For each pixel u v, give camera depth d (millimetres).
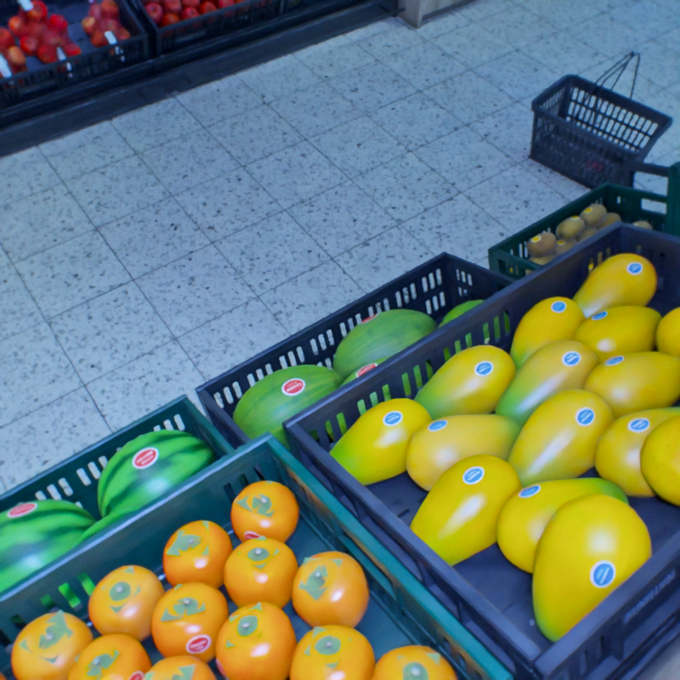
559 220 1579
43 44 2443
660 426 628
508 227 2412
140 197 2473
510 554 636
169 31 2633
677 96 2928
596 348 835
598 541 538
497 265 1489
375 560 606
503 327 933
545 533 583
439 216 2441
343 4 3091
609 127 2784
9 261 2267
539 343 870
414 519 694
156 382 1985
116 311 2145
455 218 2436
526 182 2564
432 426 753
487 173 2592
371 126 2759
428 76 2988
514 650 511
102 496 1050
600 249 991
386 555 598
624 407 752
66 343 2065
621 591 523
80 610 714
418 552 594
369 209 2456
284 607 703
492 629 529
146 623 670
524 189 2539
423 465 735
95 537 694
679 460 590
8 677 692
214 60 2844
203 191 2499
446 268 1423
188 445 1088
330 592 620
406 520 762
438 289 1440
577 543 546
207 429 1096
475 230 2400
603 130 2611
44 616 672
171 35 2674
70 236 2344
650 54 3131
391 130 2745
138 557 730
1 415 1909
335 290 2216
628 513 552
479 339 912
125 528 703
